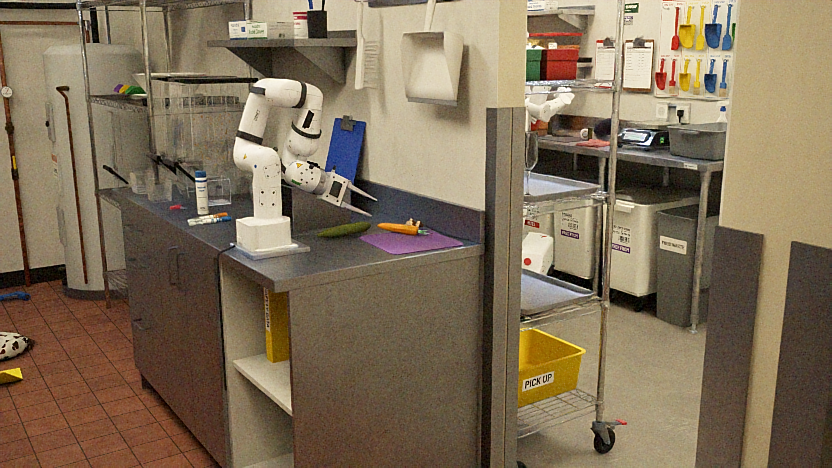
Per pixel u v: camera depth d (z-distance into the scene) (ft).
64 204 15.541
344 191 7.896
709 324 2.618
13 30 15.702
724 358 2.587
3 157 16.027
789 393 2.411
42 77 16.148
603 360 9.319
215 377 8.451
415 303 7.478
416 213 8.603
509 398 8.212
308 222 8.263
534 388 9.341
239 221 7.442
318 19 9.106
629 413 10.734
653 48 16.125
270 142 11.793
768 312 2.448
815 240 2.293
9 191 16.205
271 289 6.637
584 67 17.827
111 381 11.845
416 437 7.798
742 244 2.477
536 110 14.372
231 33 11.085
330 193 7.789
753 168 2.426
